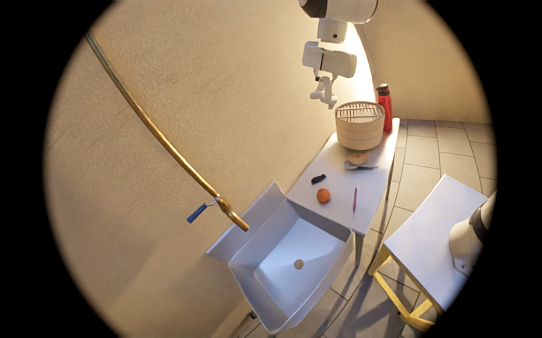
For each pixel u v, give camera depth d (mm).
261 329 683
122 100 230
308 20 551
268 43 449
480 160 531
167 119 316
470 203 180
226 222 487
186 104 339
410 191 905
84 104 166
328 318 591
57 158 136
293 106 589
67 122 143
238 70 409
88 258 188
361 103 611
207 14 289
